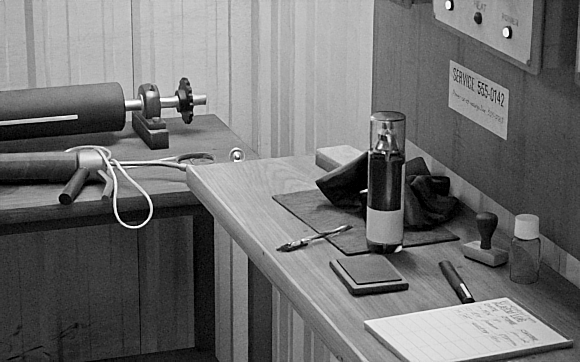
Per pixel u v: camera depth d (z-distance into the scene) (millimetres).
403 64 2547
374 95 2684
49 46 3280
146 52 3333
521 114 2159
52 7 3256
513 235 2309
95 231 3442
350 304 2028
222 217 2397
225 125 3305
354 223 2310
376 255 2156
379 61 2646
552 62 1895
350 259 2141
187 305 3570
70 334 3499
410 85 2527
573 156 2028
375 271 2099
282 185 2491
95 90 3119
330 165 2542
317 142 3115
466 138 2340
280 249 2206
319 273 2131
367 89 2822
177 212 2929
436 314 1974
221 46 3404
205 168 2573
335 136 2963
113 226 3448
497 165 2247
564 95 2035
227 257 3567
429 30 2432
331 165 2539
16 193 2873
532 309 2015
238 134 3457
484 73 2258
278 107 3327
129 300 3520
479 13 2007
